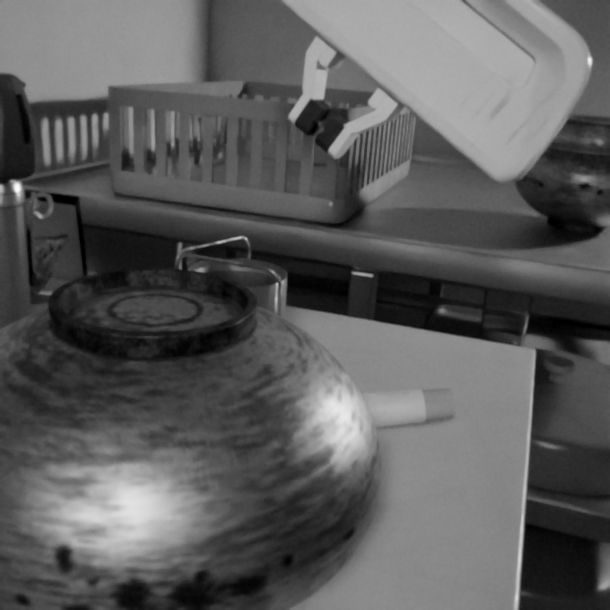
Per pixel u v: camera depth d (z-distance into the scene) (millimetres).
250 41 1270
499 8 329
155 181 737
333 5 358
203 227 656
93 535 167
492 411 411
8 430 180
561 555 812
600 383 814
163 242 1254
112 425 178
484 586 273
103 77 1007
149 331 205
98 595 167
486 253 585
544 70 333
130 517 169
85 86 972
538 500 657
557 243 689
